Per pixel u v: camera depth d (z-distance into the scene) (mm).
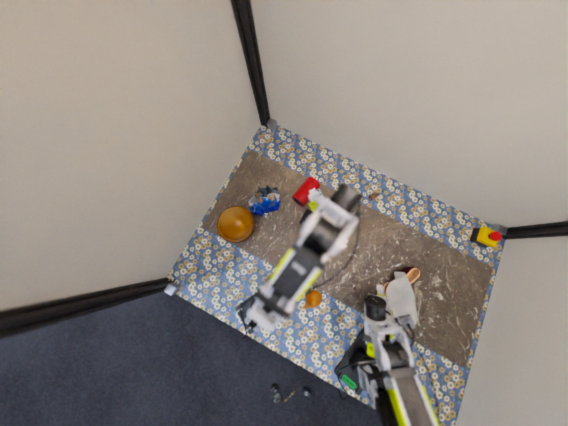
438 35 384
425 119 556
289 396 1479
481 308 780
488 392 654
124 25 320
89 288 487
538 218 692
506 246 824
